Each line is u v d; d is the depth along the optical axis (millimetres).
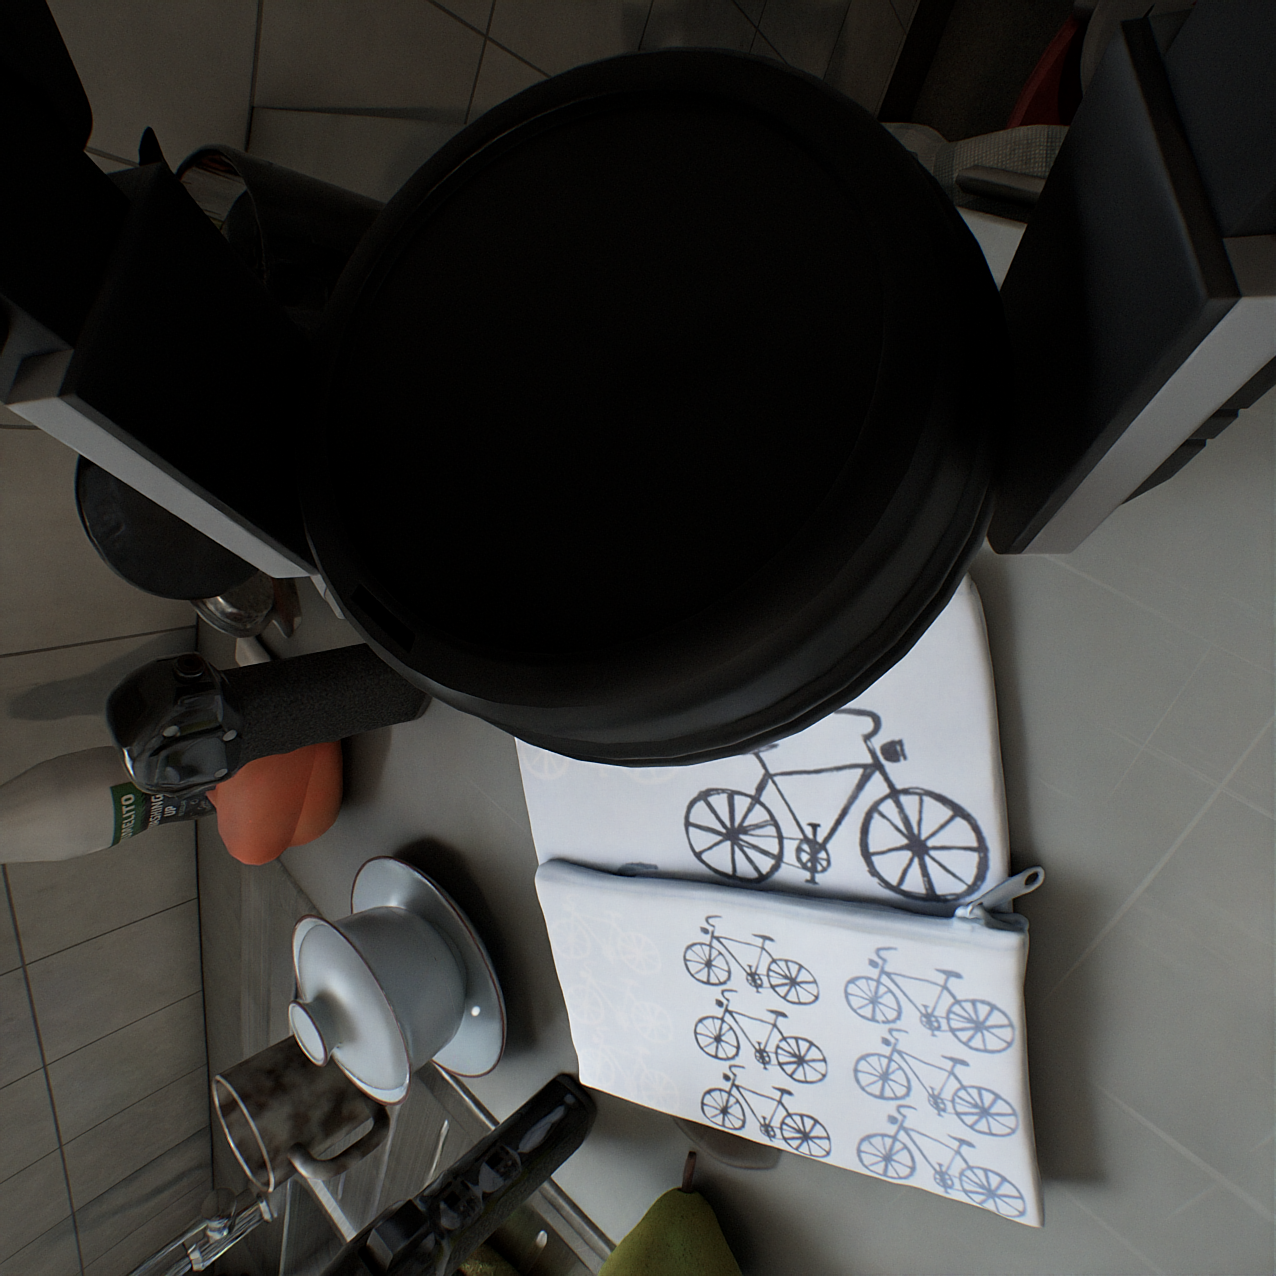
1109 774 166
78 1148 653
